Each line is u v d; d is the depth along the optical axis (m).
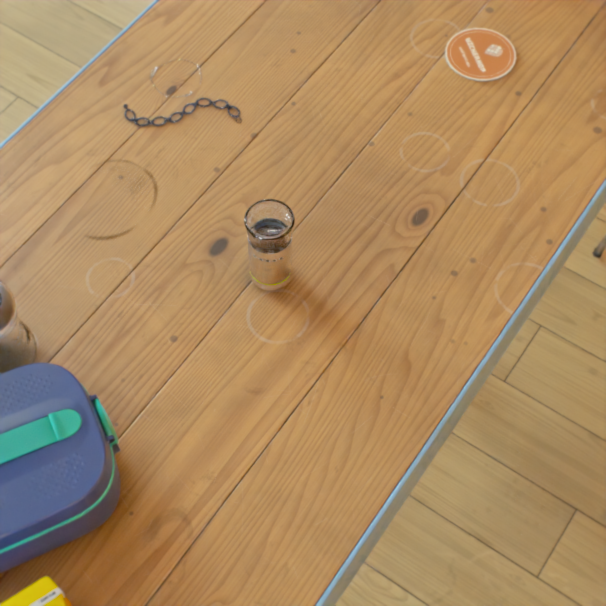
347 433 1.121
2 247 1.247
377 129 1.337
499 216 1.266
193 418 1.131
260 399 1.142
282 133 1.334
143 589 1.036
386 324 1.189
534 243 1.245
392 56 1.401
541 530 2.131
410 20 1.436
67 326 1.191
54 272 1.228
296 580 1.040
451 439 2.235
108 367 1.164
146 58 1.402
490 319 1.192
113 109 1.357
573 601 2.057
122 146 1.325
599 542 2.117
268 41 1.417
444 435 1.181
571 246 1.308
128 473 1.099
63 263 1.235
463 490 2.176
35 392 1.028
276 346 1.175
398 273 1.226
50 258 1.239
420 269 1.227
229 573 1.044
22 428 1.003
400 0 1.455
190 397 1.144
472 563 2.097
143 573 1.044
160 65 1.396
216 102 1.362
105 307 1.203
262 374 1.157
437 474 2.194
